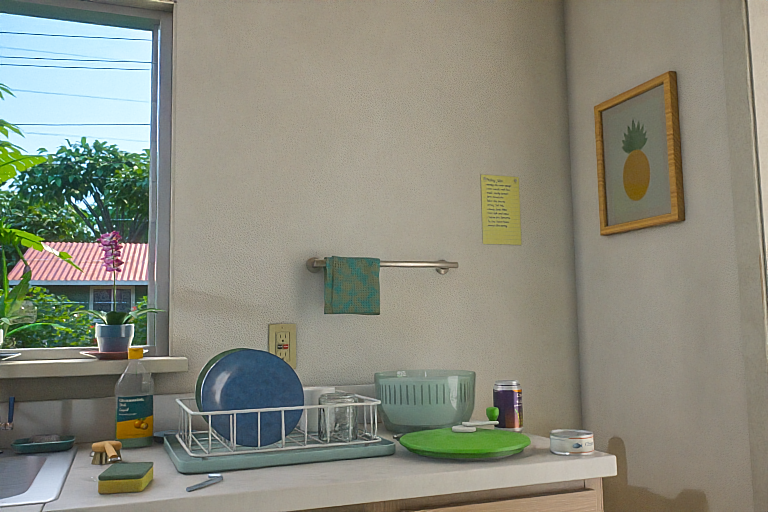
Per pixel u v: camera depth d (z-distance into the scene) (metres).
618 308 1.906
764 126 1.503
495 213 2.015
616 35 1.935
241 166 1.775
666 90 1.717
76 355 1.650
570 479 1.281
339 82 1.890
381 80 1.934
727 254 1.563
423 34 1.994
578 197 2.085
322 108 1.866
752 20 1.522
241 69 1.800
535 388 2.005
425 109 1.972
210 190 1.742
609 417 1.933
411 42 1.978
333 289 1.740
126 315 1.594
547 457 1.312
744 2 1.527
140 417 1.492
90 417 1.580
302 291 1.797
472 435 1.347
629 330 1.863
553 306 2.053
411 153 1.943
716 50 1.603
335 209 1.850
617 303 1.911
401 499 1.207
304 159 1.834
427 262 1.848
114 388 1.620
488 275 1.989
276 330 1.759
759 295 1.468
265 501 1.089
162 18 1.798
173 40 1.751
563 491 1.313
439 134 1.980
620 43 1.918
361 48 1.923
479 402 1.939
